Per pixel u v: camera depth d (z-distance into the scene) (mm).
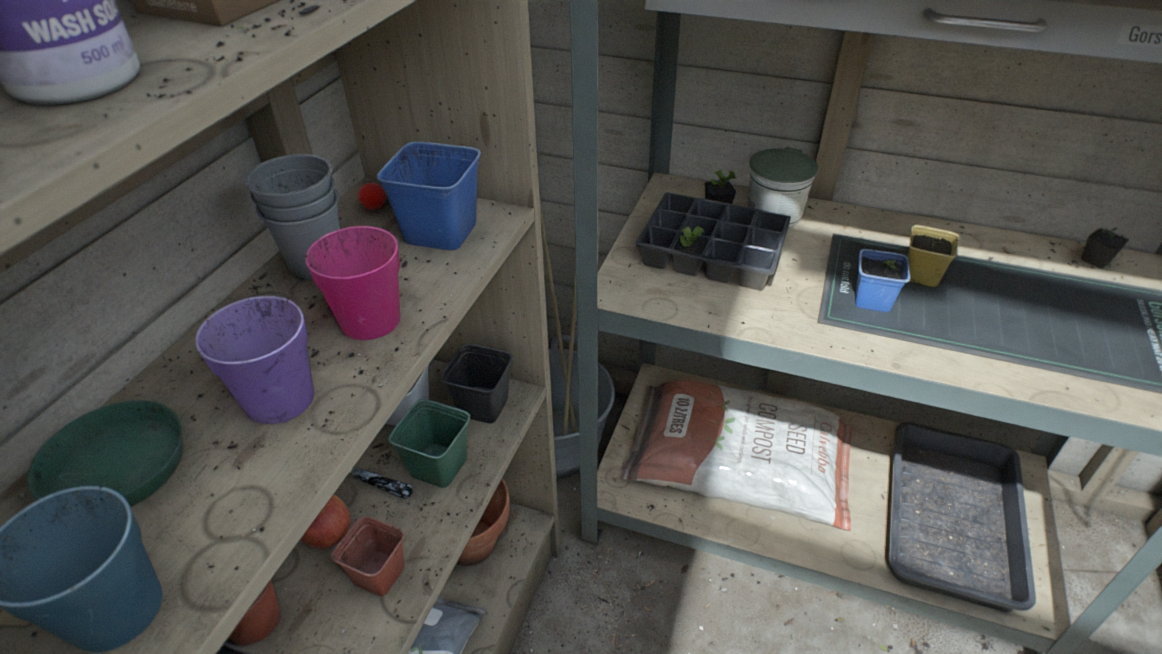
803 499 1384
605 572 1498
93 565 546
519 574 1326
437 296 818
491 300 1096
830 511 1376
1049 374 997
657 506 1457
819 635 1394
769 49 1261
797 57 1254
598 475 1516
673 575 1492
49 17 376
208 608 541
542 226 1444
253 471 636
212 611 539
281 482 627
